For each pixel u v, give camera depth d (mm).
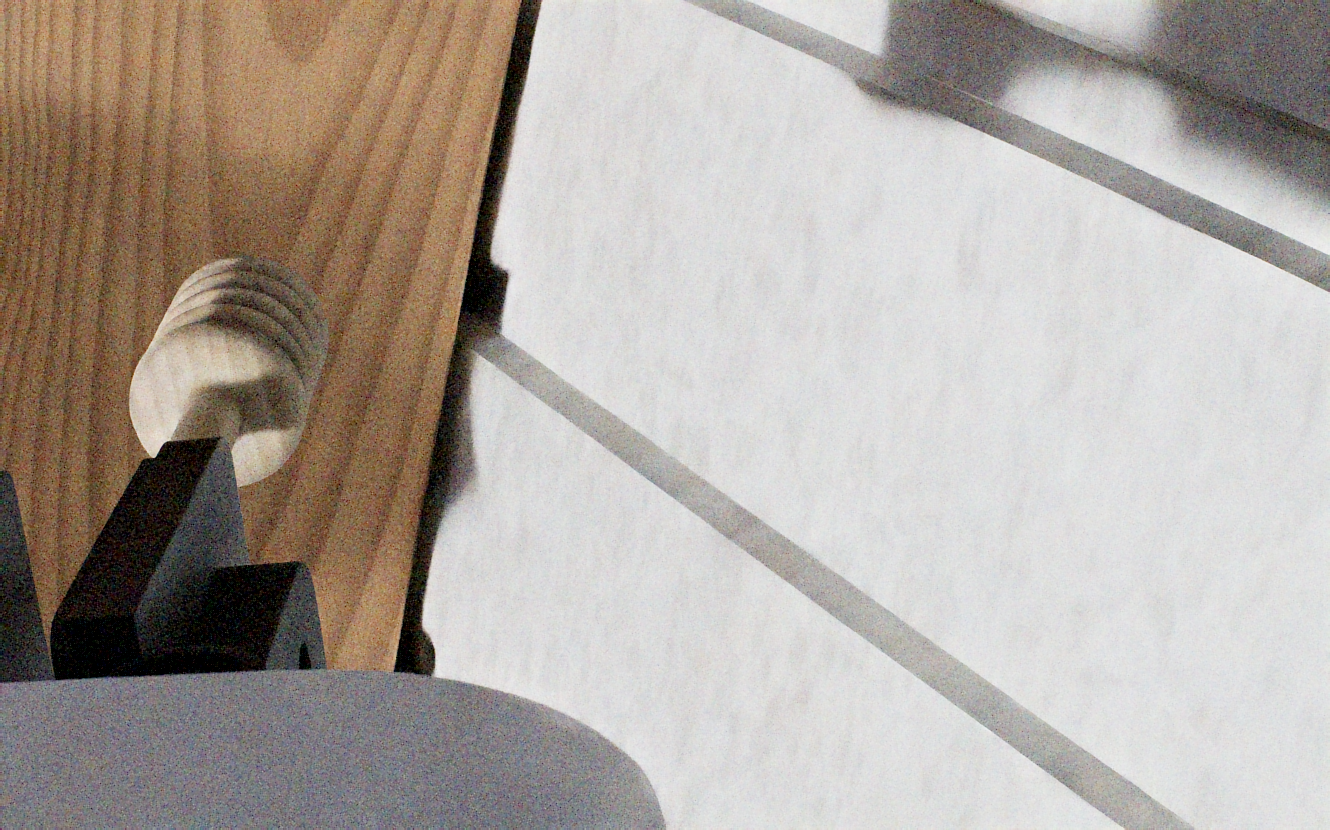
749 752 371
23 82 355
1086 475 307
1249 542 284
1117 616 303
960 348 327
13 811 93
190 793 94
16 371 376
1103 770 314
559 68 410
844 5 355
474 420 439
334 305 412
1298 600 278
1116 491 303
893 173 337
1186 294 291
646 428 404
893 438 340
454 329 432
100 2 358
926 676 337
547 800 94
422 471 441
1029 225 315
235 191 389
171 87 372
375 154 404
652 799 100
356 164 402
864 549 356
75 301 378
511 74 423
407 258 417
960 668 338
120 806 93
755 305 366
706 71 374
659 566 390
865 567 356
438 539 452
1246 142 290
